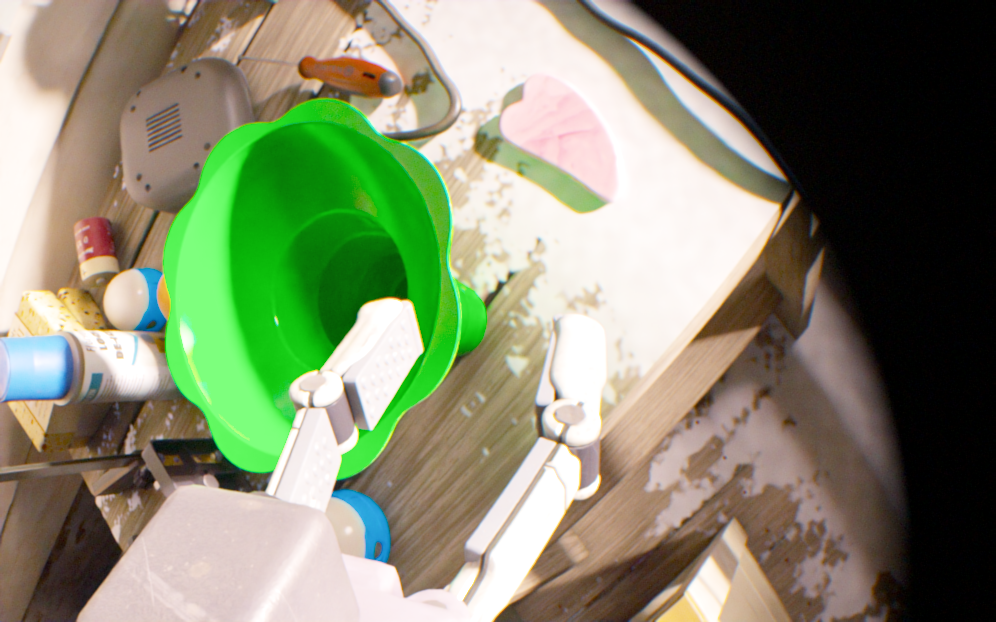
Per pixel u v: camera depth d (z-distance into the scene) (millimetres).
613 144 202
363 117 185
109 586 78
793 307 440
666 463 809
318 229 259
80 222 513
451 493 337
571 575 988
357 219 243
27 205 523
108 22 384
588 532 949
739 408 681
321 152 218
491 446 311
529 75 223
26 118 442
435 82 268
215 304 287
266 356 284
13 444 808
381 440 216
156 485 465
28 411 574
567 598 1000
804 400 579
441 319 187
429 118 281
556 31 198
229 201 260
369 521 364
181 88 380
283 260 272
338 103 190
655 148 188
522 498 99
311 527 72
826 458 566
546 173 241
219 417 281
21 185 501
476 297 290
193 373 289
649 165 195
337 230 260
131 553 80
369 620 86
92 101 458
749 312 499
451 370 320
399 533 370
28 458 863
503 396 299
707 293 195
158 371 461
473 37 237
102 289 562
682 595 385
